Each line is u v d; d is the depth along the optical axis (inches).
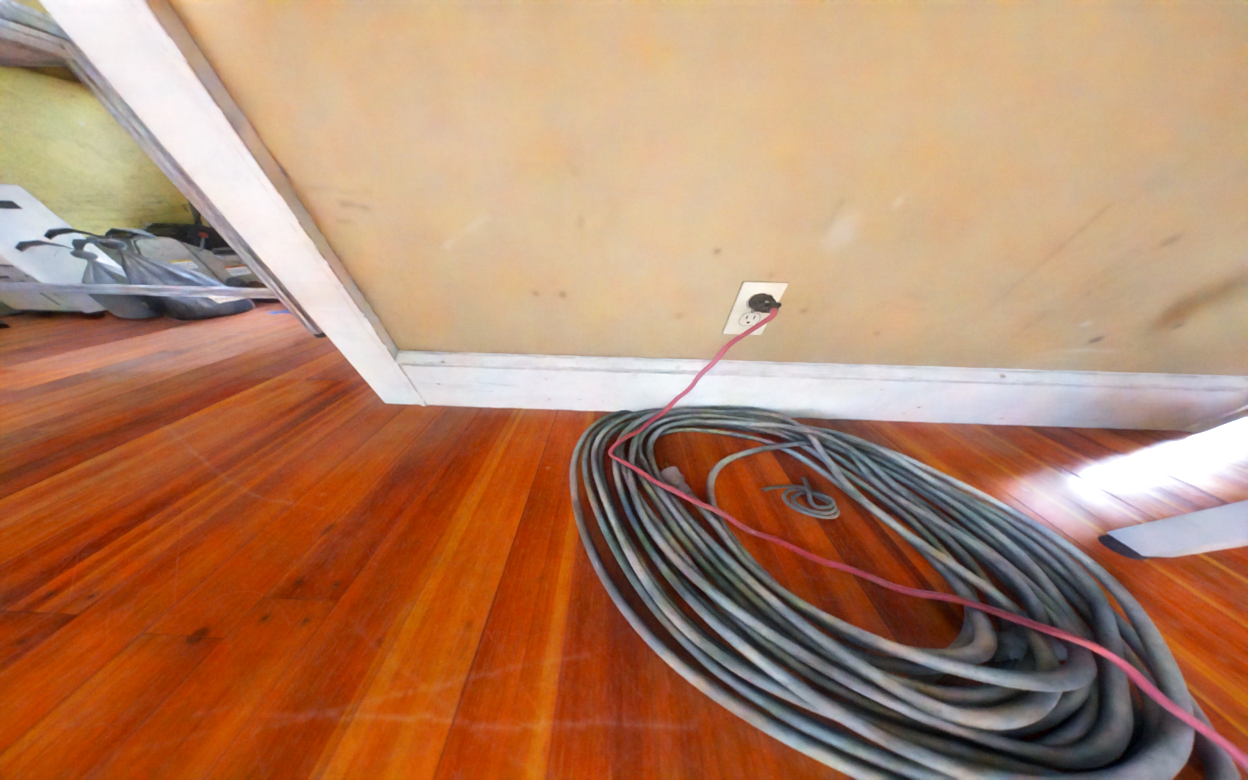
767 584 13.08
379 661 11.12
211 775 8.79
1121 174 12.96
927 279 16.83
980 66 10.78
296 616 12.33
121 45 10.77
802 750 9.20
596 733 9.65
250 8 10.43
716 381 22.77
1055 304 17.68
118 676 10.63
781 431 22.79
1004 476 20.11
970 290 17.22
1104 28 10.04
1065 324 18.67
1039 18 9.94
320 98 12.11
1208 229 14.42
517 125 12.51
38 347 36.25
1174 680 10.18
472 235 15.97
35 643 11.41
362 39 10.87
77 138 52.77
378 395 27.85
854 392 23.10
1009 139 12.24
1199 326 18.41
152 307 43.91
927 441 23.29
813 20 10.15
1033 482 19.68
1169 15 9.80
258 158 13.17
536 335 20.97
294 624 12.09
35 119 48.92
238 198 14.44
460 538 15.48
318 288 18.04
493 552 14.86
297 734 9.52
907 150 12.63
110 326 43.42
